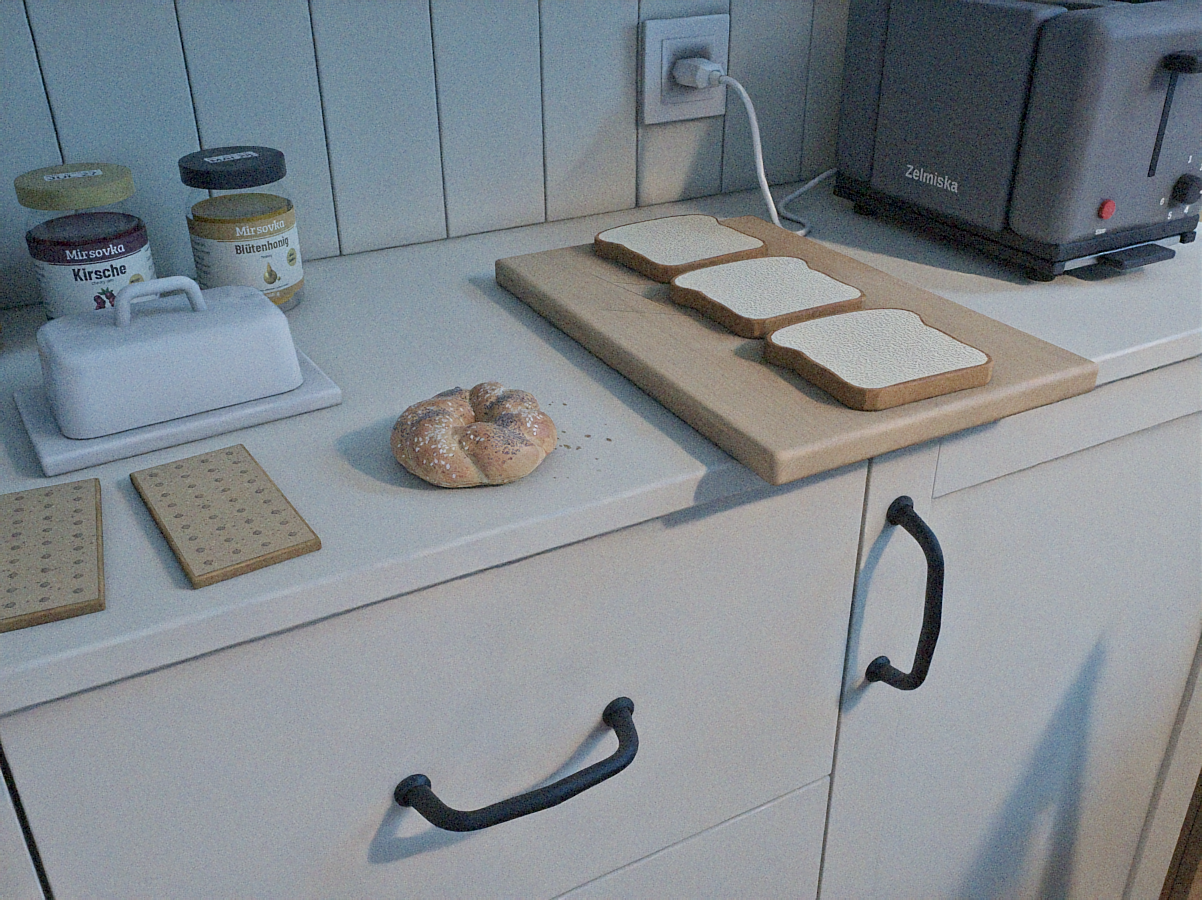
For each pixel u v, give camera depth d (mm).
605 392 684
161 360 615
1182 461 864
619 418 653
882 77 924
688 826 742
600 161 992
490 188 952
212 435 634
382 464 605
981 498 760
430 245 939
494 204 960
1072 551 843
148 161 815
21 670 459
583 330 735
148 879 548
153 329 627
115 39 773
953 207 887
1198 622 988
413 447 580
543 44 922
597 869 714
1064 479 798
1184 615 970
